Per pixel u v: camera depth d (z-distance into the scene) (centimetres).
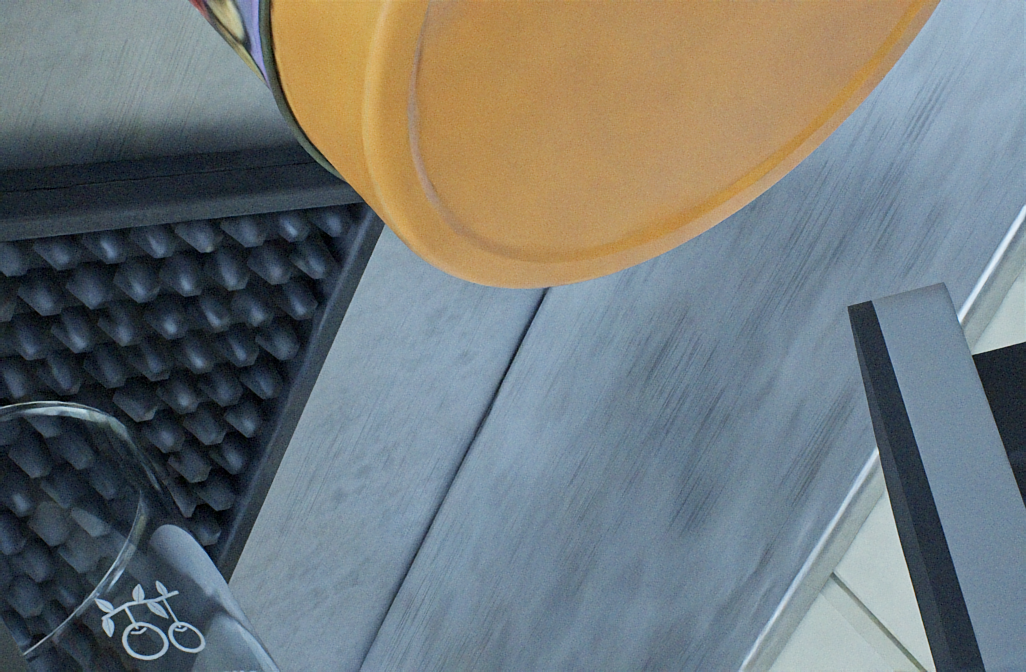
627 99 27.4
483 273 27.8
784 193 49.3
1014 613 12.5
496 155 26.5
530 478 56.0
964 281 46.1
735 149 29.7
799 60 29.2
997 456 13.5
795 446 49.9
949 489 13.4
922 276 46.9
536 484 55.9
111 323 44.1
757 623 51.3
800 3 28.3
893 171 47.1
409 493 57.4
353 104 24.6
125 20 40.1
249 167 44.2
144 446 48.1
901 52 30.5
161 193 42.1
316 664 60.4
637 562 53.8
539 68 25.9
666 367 52.4
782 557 50.5
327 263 46.4
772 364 50.1
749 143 29.8
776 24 28.3
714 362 51.3
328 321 47.8
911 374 14.3
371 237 46.7
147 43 40.9
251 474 50.2
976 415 13.8
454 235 26.9
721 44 27.9
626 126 27.8
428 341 53.3
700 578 52.4
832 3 28.8
